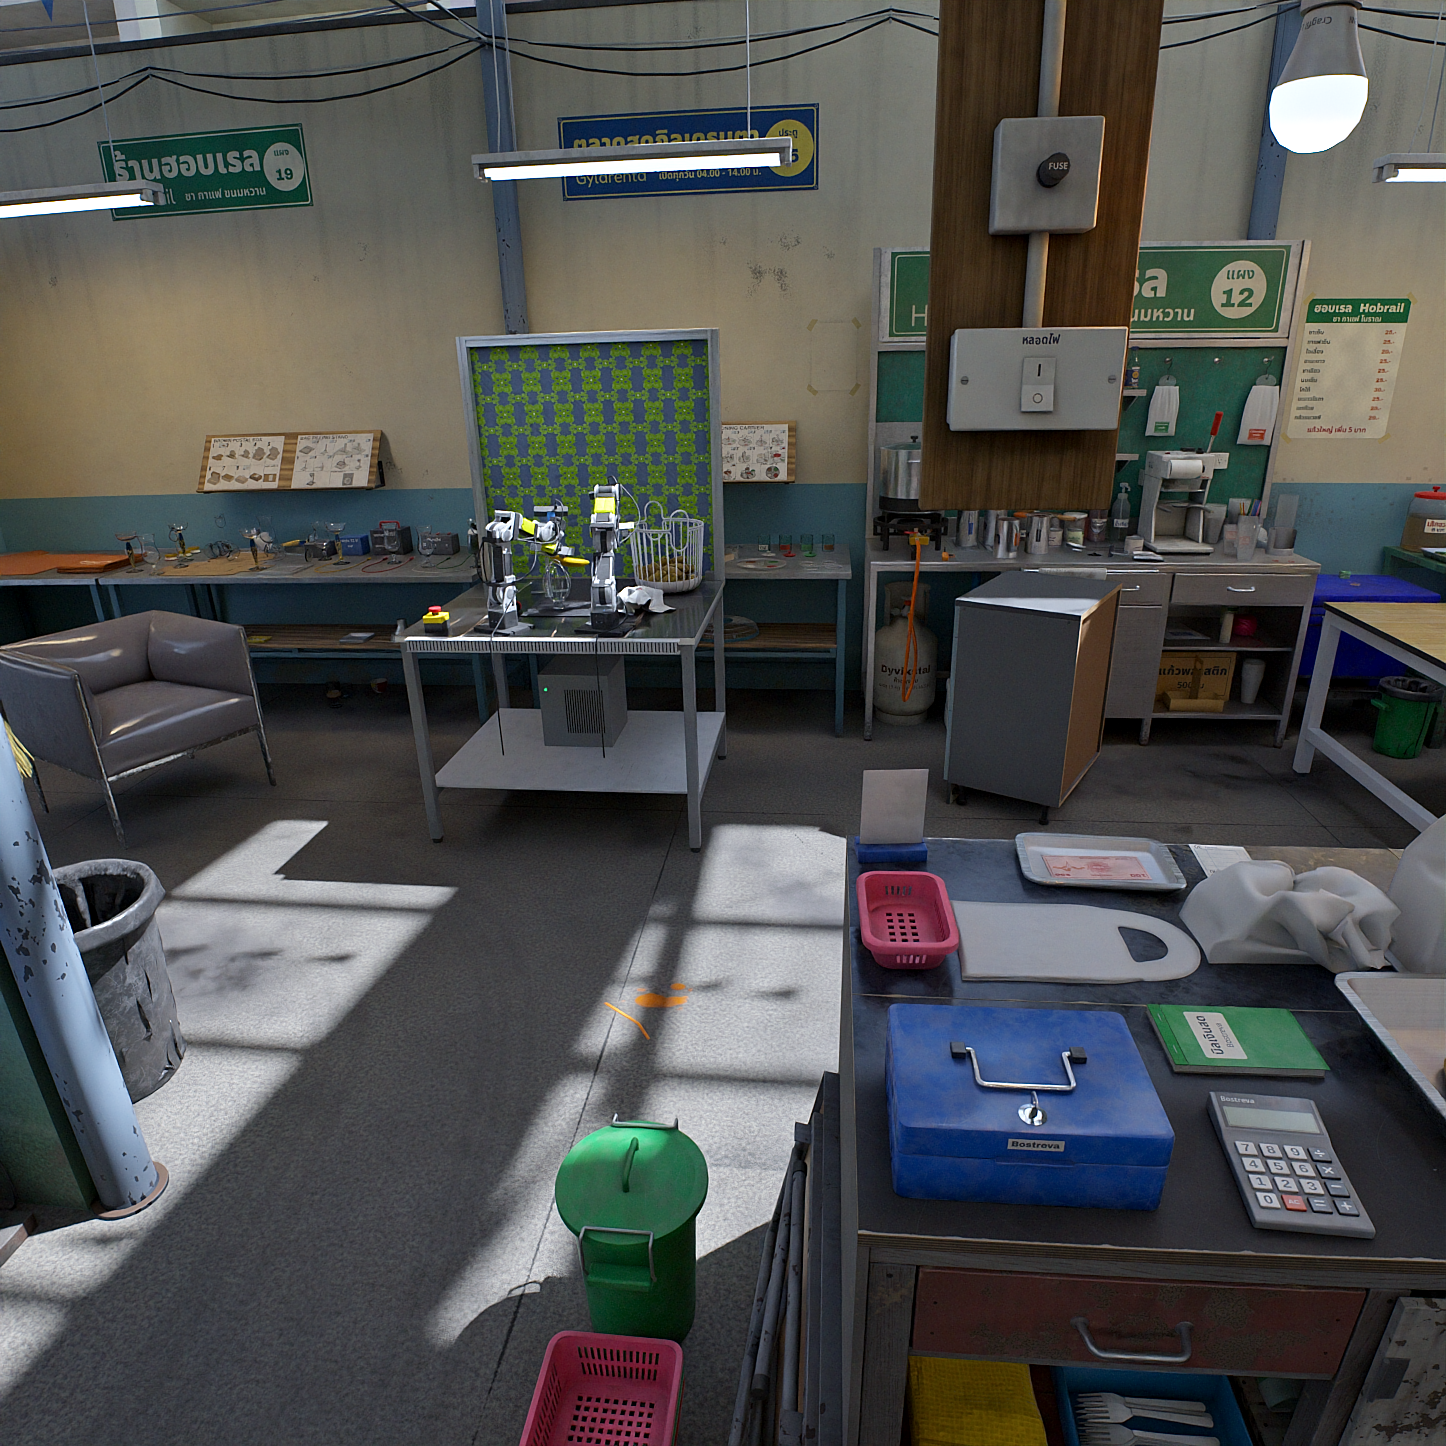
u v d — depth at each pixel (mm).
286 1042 2466
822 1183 1528
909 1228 841
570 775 3501
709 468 3779
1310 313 4137
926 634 4403
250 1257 1851
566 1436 1465
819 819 3620
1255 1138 907
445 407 4703
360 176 4341
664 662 5012
